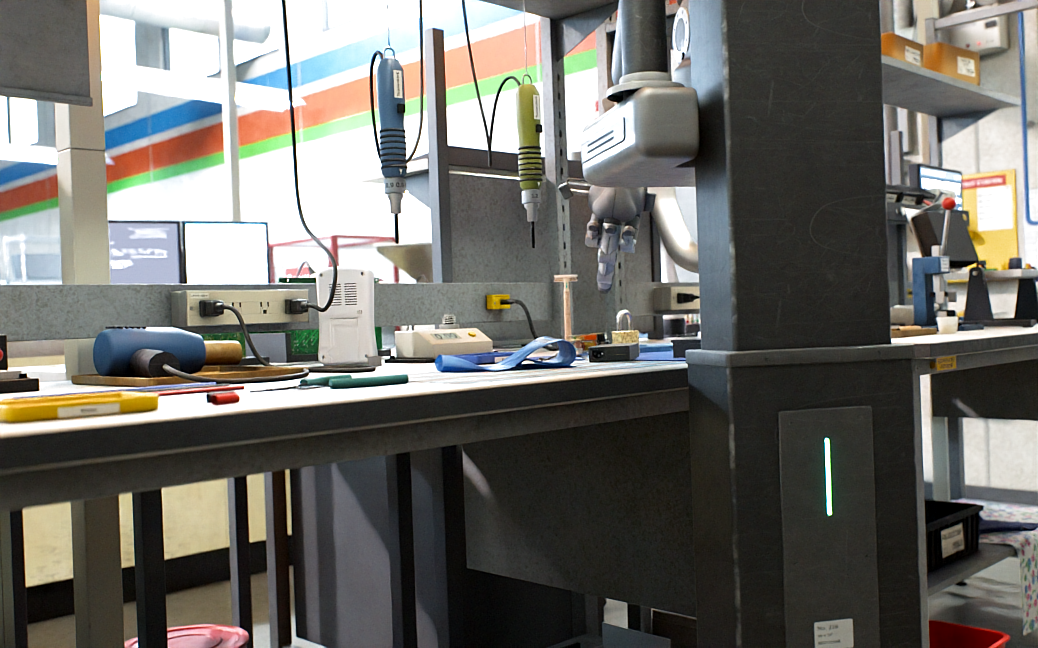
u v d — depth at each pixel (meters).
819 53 1.153
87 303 1.528
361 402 0.953
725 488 1.129
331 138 8.485
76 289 1.517
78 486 0.824
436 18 7.514
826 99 1.155
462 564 2.212
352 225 8.317
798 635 1.126
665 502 1.520
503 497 1.763
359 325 1.696
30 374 1.988
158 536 1.711
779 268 1.142
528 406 1.107
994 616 3.185
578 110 6.575
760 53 1.137
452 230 2.136
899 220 2.846
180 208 10.351
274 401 0.939
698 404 1.196
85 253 1.593
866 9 1.166
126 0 8.123
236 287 1.699
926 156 3.693
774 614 1.123
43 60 1.464
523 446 1.725
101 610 1.598
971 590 3.480
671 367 1.286
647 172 1.266
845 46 1.160
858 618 1.142
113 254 4.337
